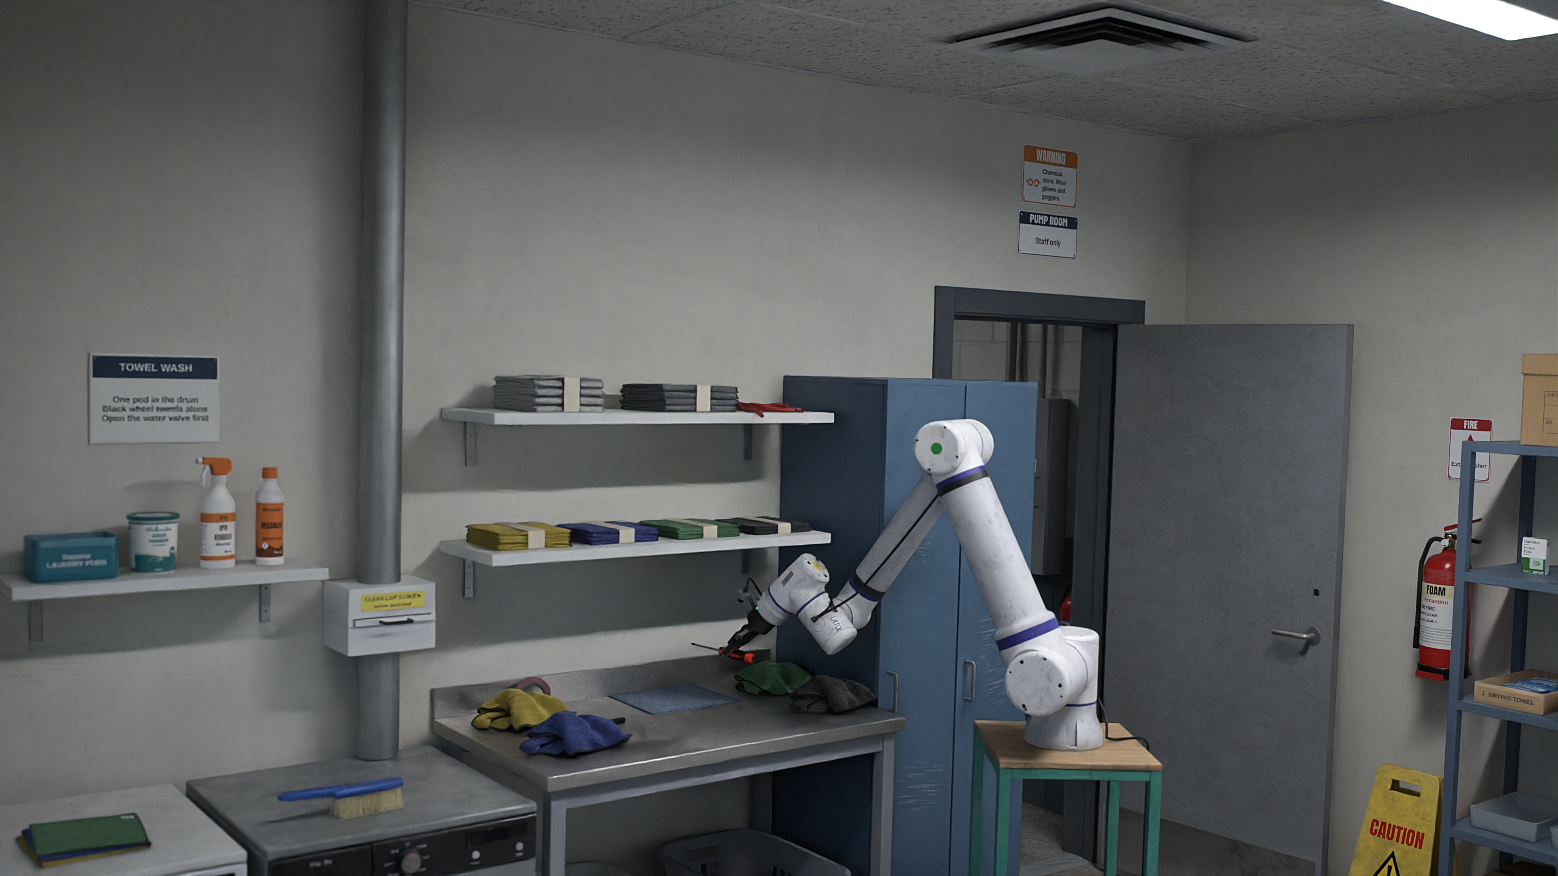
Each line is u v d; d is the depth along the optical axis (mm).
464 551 3606
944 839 4220
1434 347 4709
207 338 3347
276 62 3403
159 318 3281
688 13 3632
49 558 3019
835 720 3832
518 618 3874
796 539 4038
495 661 3840
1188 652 5054
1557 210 4392
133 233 3237
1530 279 4460
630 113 3986
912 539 3800
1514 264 4498
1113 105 4736
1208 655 4996
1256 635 4860
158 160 3259
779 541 4003
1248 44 3721
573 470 3947
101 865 2754
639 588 4097
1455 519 4660
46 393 3150
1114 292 5236
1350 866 4970
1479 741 4606
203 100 3309
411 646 3511
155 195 3260
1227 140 5327
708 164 4150
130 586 3086
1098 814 5419
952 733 4213
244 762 3457
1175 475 5080
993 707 4309
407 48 3593
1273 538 4808
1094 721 3646
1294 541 4753
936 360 4714
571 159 3885
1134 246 5287
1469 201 4609
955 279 4759
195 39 3290
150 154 3248
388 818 3083
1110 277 5218
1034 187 4950
